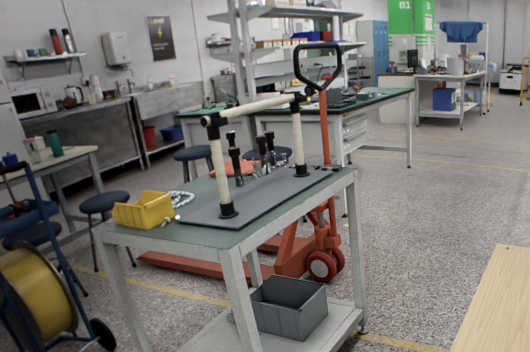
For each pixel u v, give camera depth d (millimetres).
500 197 3551
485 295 1222
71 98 3781
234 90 6109
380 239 2861
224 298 2273
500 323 1108
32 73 3703
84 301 2269
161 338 1973
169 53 5265
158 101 4690
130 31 4618
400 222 3101
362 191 3702
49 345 1887
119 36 4342
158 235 1133
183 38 5413
